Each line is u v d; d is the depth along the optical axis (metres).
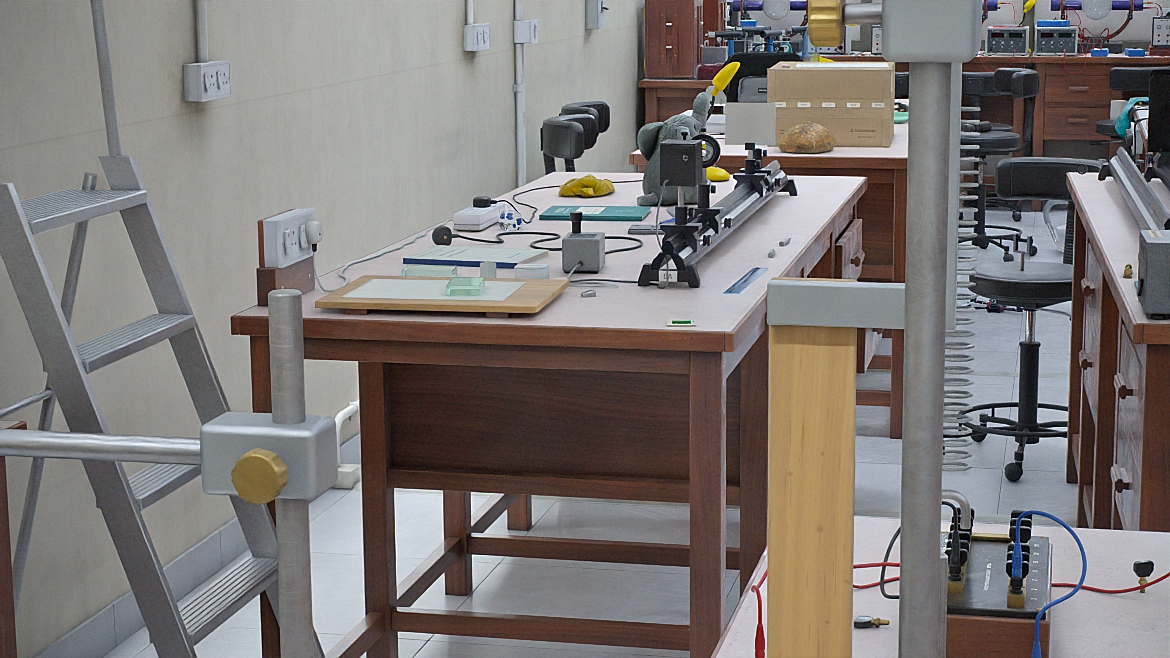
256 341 3.709
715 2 10.421
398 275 4.120
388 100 6.378
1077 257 5.820
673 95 9.972
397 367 4.315
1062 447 6.358
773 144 4.916
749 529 4.168
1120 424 4.103
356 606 4.882
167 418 4.863
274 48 5.446
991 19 12.356
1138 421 3.708
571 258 4.119
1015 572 2.061
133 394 4.679
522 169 7.884
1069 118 11.753
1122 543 2.530
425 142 6.761
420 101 6.695
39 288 3.271
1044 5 12.275
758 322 3.992
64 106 4.313
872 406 6.941
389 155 6.404
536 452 4.281
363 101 6.150
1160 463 3.596
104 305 4.523
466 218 4.737
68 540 4.392
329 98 5.865
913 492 0.609
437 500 5.809
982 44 12.368
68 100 4.329
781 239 4.577
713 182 5.680
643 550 4.844
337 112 5.934
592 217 4.914
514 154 7.863
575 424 4.252
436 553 4.797
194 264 4.986
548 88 8.348
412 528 5.532
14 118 4.109
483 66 7.406
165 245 3.695
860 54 12.116
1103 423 4.745
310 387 5.789
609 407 4.229
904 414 0.609
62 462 4.354
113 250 4.557
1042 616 2.047
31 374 4.210
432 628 4.370
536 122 8.175
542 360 3.601
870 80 6.578
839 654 0.737
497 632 4.339
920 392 0.603
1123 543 2.530
